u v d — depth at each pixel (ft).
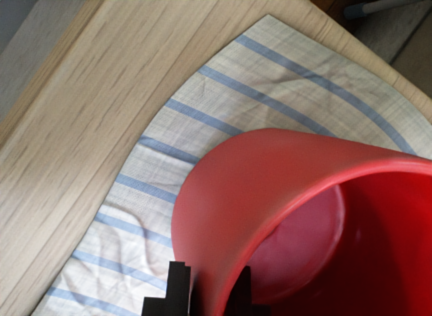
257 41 1.108
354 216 1.186
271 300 1.199
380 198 1.116
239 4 1.090
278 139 1.028
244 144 1.063
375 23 4.156
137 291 1.172
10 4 3.534
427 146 1.239
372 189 1.122
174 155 1.124
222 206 0.939
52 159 1.081
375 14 4.200
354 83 1.170
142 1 1.052
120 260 1.149
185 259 0.989
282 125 1.158
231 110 1.128
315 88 1.155
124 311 1.176
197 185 1.060
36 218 1.100
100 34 1.049
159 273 1.174
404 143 1.225
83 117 1.076
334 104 1.171
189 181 1.100
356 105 1.182
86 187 1.107
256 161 0.974
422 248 1.065
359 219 1.178
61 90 1.057
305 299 1.196
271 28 1.108
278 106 1.147
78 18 1.098
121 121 1.093
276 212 0.831
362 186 1.142
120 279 1.158
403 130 1.218
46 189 1.092
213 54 1.101
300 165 0.893
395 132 1.215
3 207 1.082
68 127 1.074
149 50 1.074
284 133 1.065
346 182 1.172
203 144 1.131
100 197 1.117
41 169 1.081
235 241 0.852
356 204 1.176
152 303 0.887
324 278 1.205
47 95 1.055
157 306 0.882
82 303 1.149
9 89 1.432
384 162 0.852
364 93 1.180
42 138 1.069
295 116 1.159
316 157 0.899
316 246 1.200
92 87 1.067
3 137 1.085
